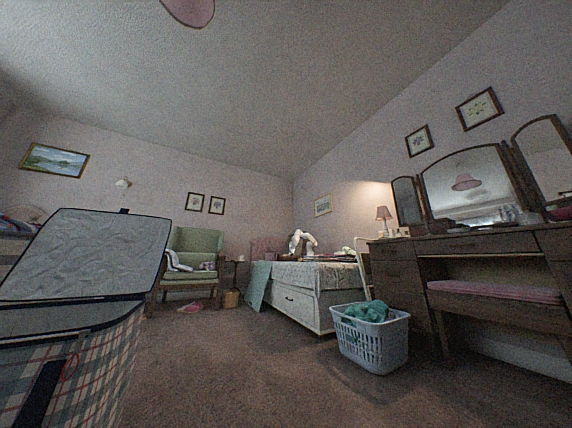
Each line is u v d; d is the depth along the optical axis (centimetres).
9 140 196.5
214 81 175.7
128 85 181.1
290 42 143.4
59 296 50.9
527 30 110.0
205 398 68.0
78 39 143.7
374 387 75.5
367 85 177.2
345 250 206.3
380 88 180.1
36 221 186.7
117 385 39.5
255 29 135.7
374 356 84.9
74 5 124.4
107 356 34.4
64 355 29.7
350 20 129.8
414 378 81.8
